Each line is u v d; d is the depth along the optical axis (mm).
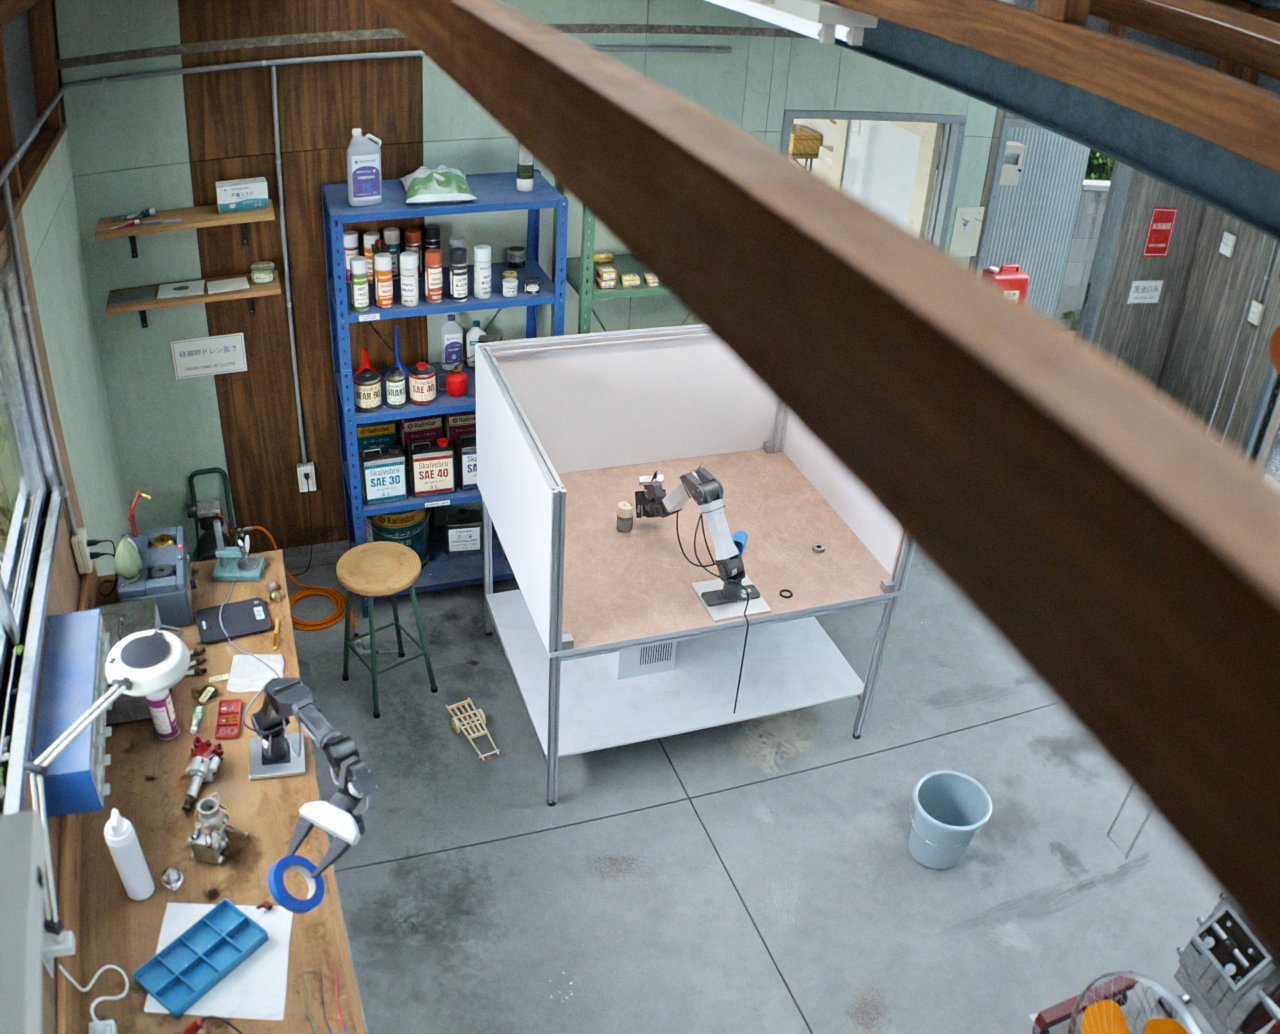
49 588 2749
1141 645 334
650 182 694
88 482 3590
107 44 3520
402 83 3985
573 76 817
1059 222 7486
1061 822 3897
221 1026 2138
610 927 3461
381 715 4235
